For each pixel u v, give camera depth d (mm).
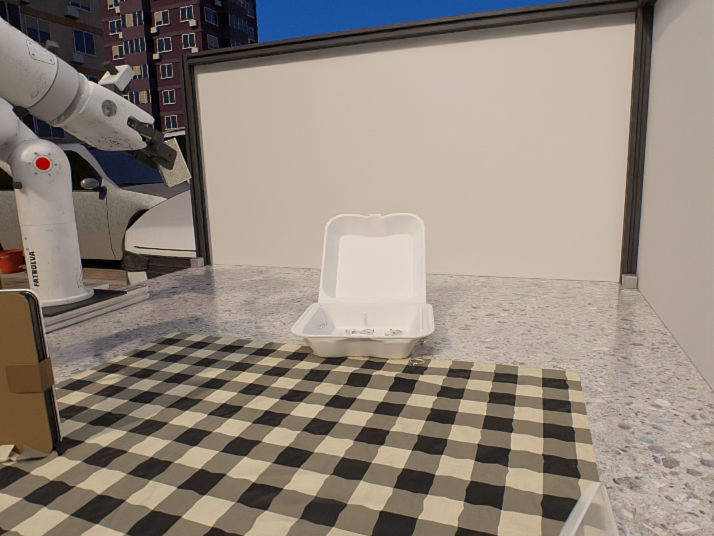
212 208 1483
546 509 386
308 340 701
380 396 593
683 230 729
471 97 1165
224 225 1479
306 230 1385
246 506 401
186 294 1141
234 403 586
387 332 820
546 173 1139
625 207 1076
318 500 407
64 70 565
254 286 1202
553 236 1159
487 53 1134
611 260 1124
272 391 615
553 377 629
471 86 1160
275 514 391
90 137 647
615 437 486
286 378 653
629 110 1056
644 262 1003
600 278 1140
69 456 480
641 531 359
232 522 383
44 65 541
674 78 808
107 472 452
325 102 1295
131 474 449
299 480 434
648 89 1011
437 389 606
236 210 1454
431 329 705
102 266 5776
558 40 1078
